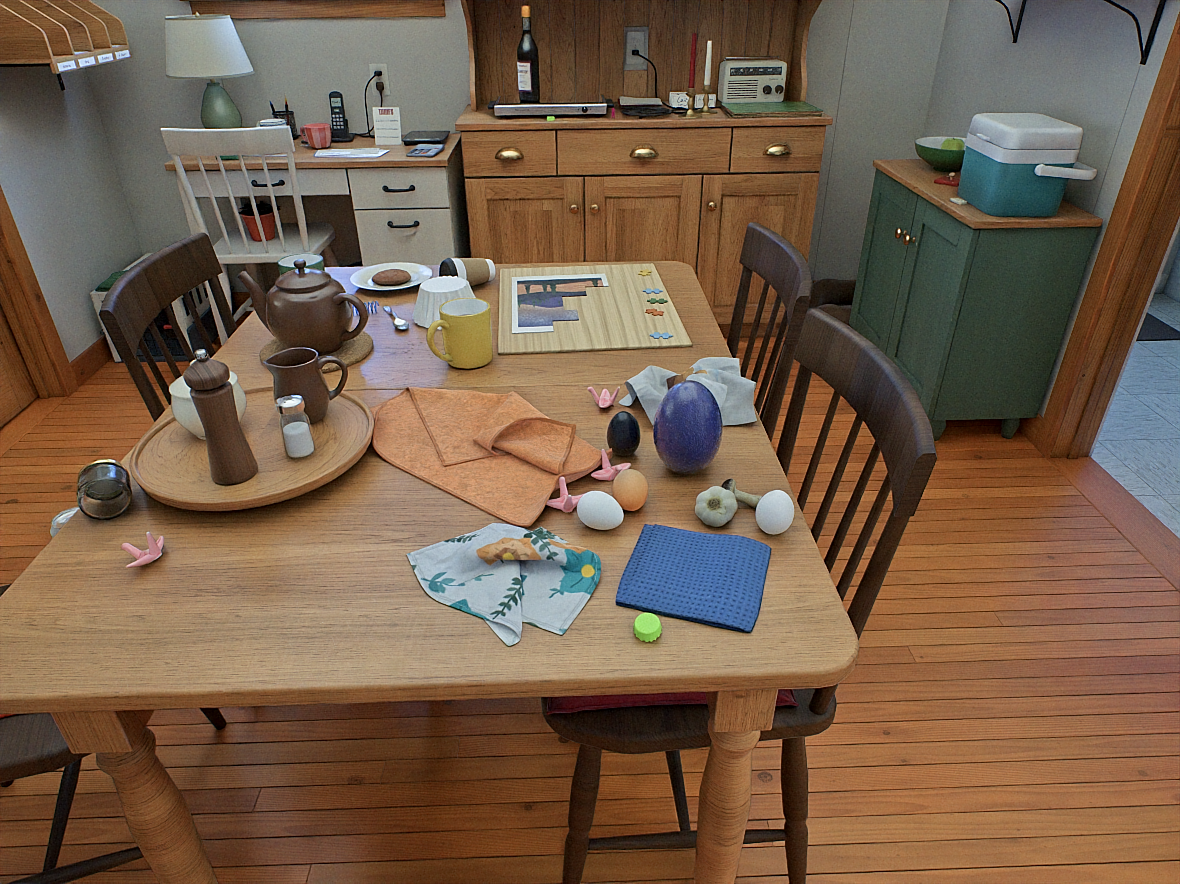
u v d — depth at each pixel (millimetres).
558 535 925
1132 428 2599
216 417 925
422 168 2774
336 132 3034
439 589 840
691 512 962
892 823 1413
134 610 823
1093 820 1415
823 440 1170
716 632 789
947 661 1740
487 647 774
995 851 1367
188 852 984
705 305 1546
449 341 1287
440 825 1418
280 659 763
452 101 3127
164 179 3245
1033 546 2079
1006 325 2313
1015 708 1629
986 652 1761
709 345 1383
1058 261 2216
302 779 1501
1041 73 2439
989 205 2176
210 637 789
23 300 2660
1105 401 2344
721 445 1095
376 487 1014
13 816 1440
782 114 2764
